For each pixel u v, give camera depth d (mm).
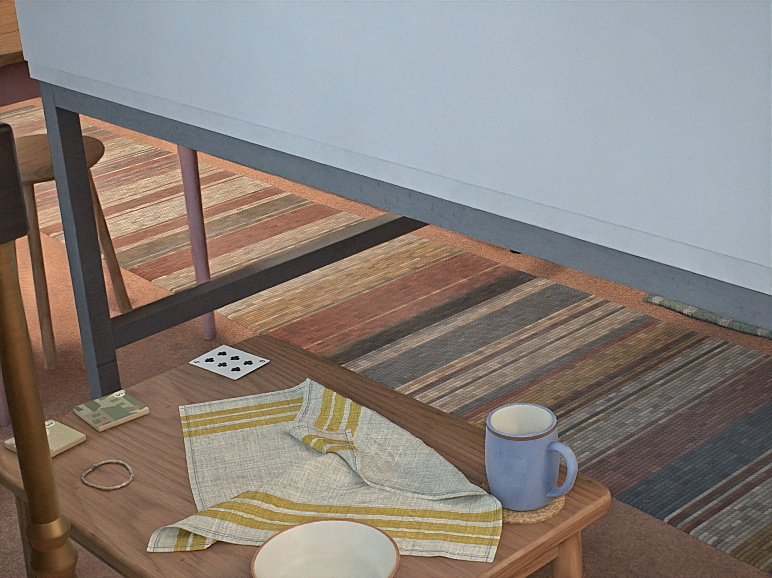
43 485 1166
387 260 3542
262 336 1949
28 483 1164
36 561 1191
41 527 1179
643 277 1595
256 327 3212
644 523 2384
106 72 2306
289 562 1394
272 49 1951
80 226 2612
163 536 1489
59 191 2602
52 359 3042
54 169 2589
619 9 1478
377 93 1813
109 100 2341
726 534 2332
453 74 1697
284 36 1921
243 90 2034
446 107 1725
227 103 2074
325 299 3338
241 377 1835
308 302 3328
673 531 2357
